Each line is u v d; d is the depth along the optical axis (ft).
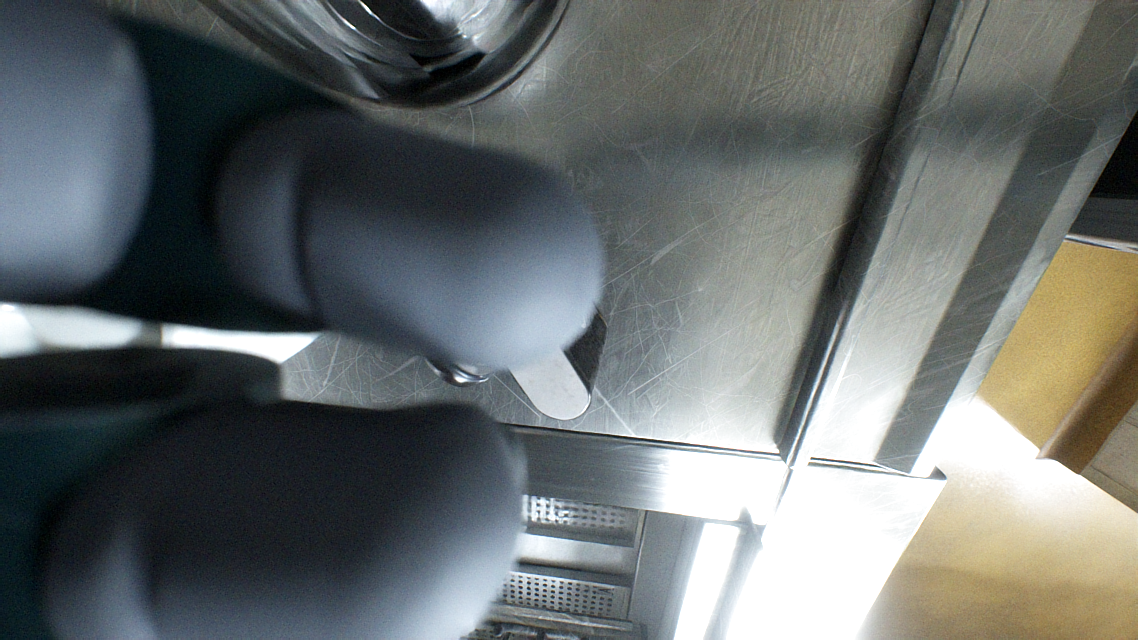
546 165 0.560
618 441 0.760
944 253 0.554
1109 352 3.404
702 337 0.644
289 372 0.761
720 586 0.888
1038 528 4.250
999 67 0.464
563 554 1.730
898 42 0.464
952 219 0.535
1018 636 4.968
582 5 0.480
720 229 0.572
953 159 0.507
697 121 0.519
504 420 0.756
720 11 0.469
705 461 0.756
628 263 0.606
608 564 1.727
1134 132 1.595
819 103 0.497
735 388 0.677
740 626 0.950
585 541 1.620
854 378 0.646
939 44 0.432
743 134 0.519
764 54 0.482
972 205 0.526
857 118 0.499
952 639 5.116
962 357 0.595
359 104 0.552
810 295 0.598
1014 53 0.457
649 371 0.680
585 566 1.748
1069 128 0.470
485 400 0.741
